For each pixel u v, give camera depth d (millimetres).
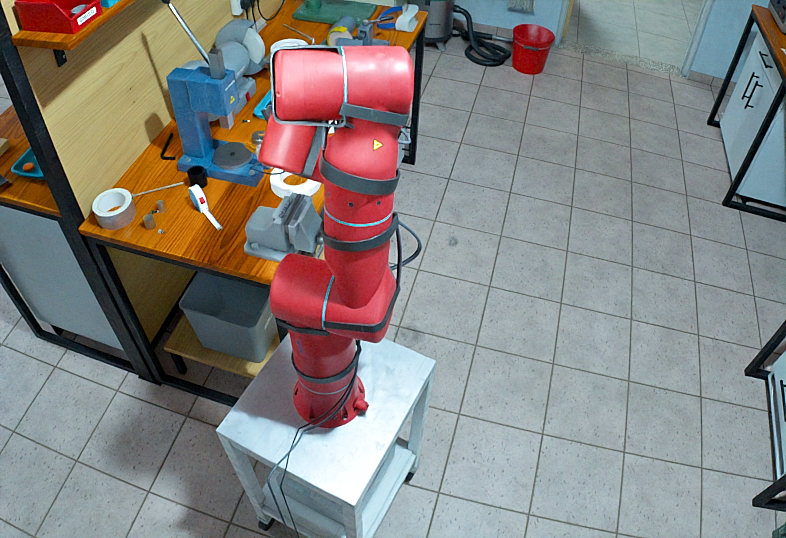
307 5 2296
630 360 2217
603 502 1838
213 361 1955
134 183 1614
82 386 2055
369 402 1315
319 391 1186
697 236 2687
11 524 1684
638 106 3412
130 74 1558
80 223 1502
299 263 1018
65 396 2021
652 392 2121
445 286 2437
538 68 3546
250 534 1743
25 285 1960
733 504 1814
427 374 1368
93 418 1972
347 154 812
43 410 1975
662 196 2866
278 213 1369
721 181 2976
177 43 1742
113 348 2174
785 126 2474
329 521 1577
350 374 1189
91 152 1481
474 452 1959
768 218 2798
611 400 2098
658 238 2665
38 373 2077
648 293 2442
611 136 3184
